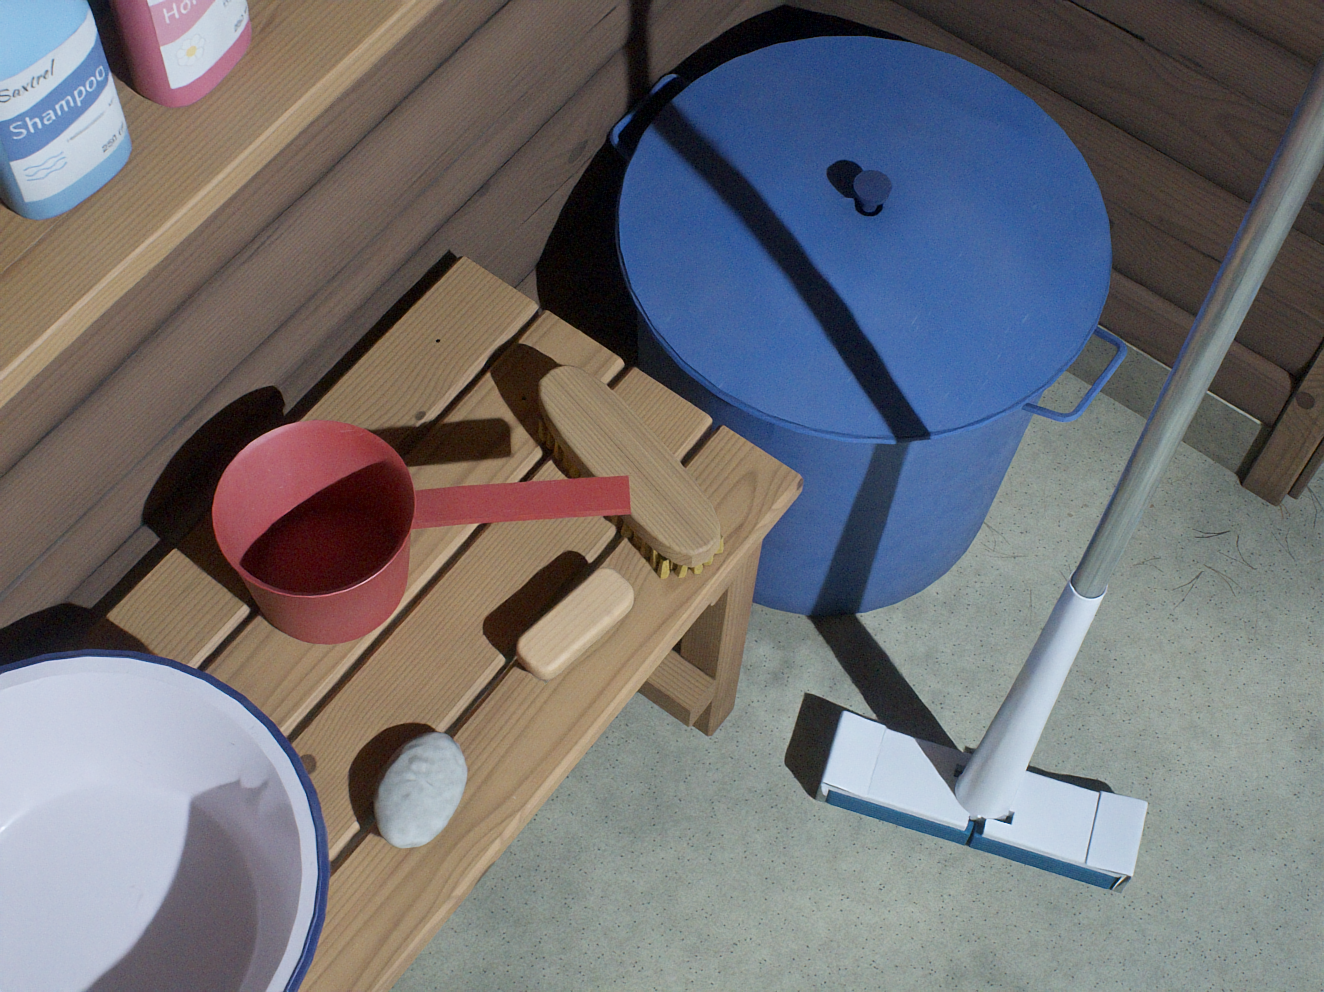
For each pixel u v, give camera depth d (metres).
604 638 1.453
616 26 1.657
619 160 1.822
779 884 1.830
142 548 1.483
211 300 1.368
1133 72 1.728
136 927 1.335
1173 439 1.246
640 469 1.465
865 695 1.924
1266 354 1.894
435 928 1.356
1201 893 1.841
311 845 1.263
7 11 0.920
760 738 1.899
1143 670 1.947
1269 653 1.960
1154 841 1.863
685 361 1.622
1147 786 1.889
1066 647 1.510
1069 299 1.662
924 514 1.783
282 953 1.233
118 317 1.278
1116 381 2.070
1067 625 1.481
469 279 1.600
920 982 1.791
